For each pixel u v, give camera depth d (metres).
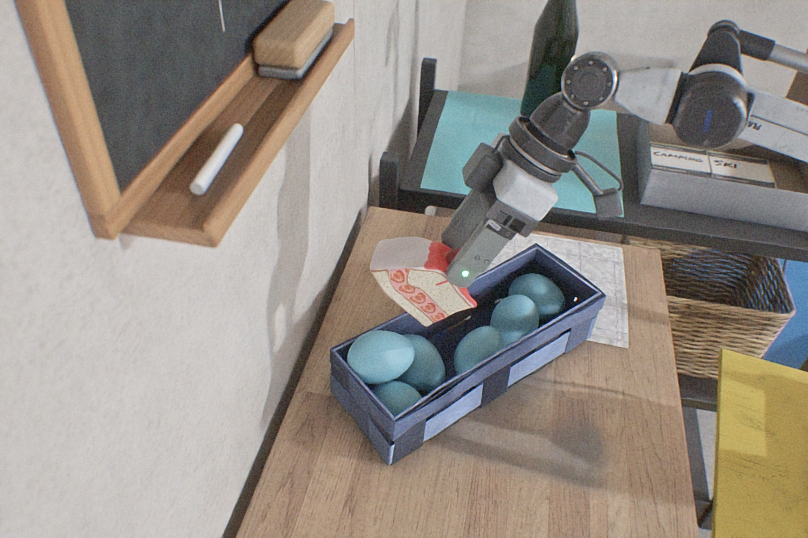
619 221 1.065
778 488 0.787
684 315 1.220
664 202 1.086
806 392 0.899
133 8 0.351
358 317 0.882
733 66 0.552
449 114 1.304
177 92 0.413
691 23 2.217
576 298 0.918
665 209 1.092
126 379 0.424
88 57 0.321
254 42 0.498
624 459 0.732
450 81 2.219
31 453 0.339
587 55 0.546
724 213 1.072
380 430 0.698
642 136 1.186
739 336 1.229
